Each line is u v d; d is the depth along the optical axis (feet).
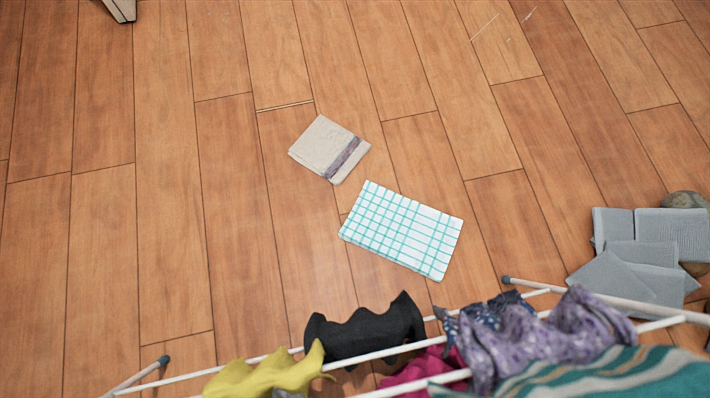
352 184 3.913
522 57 4.454
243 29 4.639
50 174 3.984
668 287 3.204
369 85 4.337
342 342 2.595
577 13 4.679
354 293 3.531
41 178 3.969
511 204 3.822
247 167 3.991
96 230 3.766
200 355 3.357
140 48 4.552
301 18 4.691
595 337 1.615
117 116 4.223
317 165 3.964
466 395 1.439
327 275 3.592
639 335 3.382
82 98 4.311
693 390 1.074
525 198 3.843
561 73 4.370
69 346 3.393
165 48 4.548
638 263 3.331
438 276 3.548
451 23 4.642
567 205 3.813
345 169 3.941
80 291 3.561
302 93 4.307
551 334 1.643
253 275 3.598
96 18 4.721
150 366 3.065
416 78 4.364
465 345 1.672
